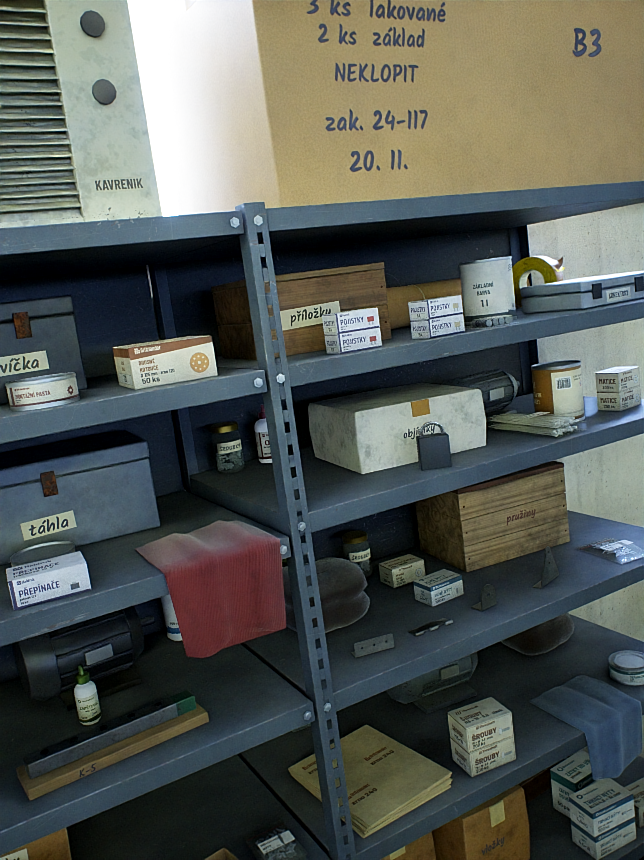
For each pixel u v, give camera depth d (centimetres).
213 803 163.7
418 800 154.3
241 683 146.0
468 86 144.3
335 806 139.8
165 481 173.4
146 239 114.9
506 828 179.0
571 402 175.5
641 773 208.9
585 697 181.1
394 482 144.7
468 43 143.5
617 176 165.8
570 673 196.1
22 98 119.5
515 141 151.0
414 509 207.8
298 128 127.9
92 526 142.0
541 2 151.4
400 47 136.3
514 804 179.9
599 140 162.2
